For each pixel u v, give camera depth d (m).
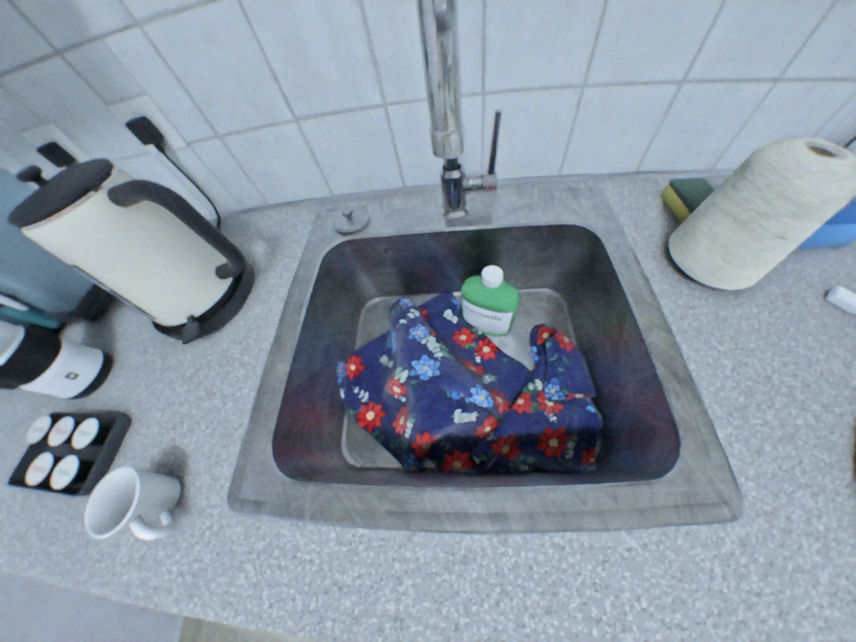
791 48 0.296
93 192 0.240
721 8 0.273
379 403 0.475
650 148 0.429
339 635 0.206
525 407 0.410
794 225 0.232
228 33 0.302
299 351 0.370
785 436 0.239
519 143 0.435
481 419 0.398
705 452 0.242
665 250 0.376
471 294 0.438
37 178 0.234
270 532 0.251
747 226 0.257
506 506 0.243
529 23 0.300
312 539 0.245
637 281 0.351
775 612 0.178
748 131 0.391
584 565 0.213
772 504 0.214
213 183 0.491
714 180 0.445
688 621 0.184
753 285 0.330
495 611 0.205
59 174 0.252
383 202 0.496
